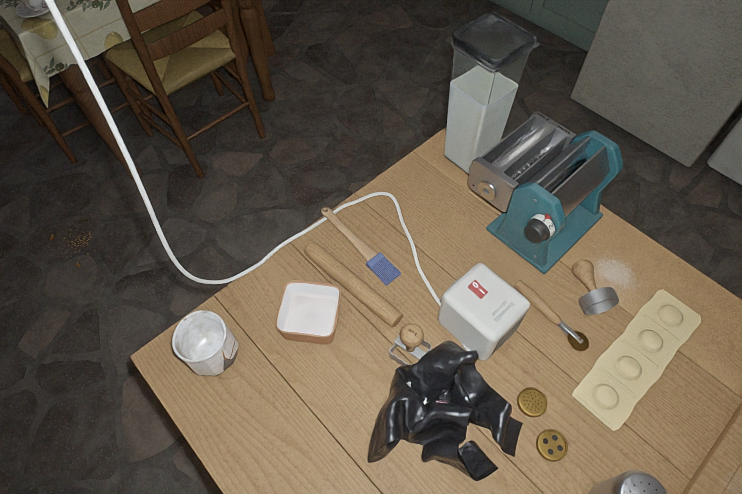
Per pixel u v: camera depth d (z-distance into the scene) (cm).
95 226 195.7
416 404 70.7
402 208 97.8
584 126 221.6
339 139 219.4
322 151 215.9
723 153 194.4
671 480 70.3
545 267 88.1
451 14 270.3
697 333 82.5
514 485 70.4
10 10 146.4
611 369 79.2
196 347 81.3
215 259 186.3
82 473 145.8
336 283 88.9
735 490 67.4
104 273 183.9
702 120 185.6
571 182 79.2
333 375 79.7
